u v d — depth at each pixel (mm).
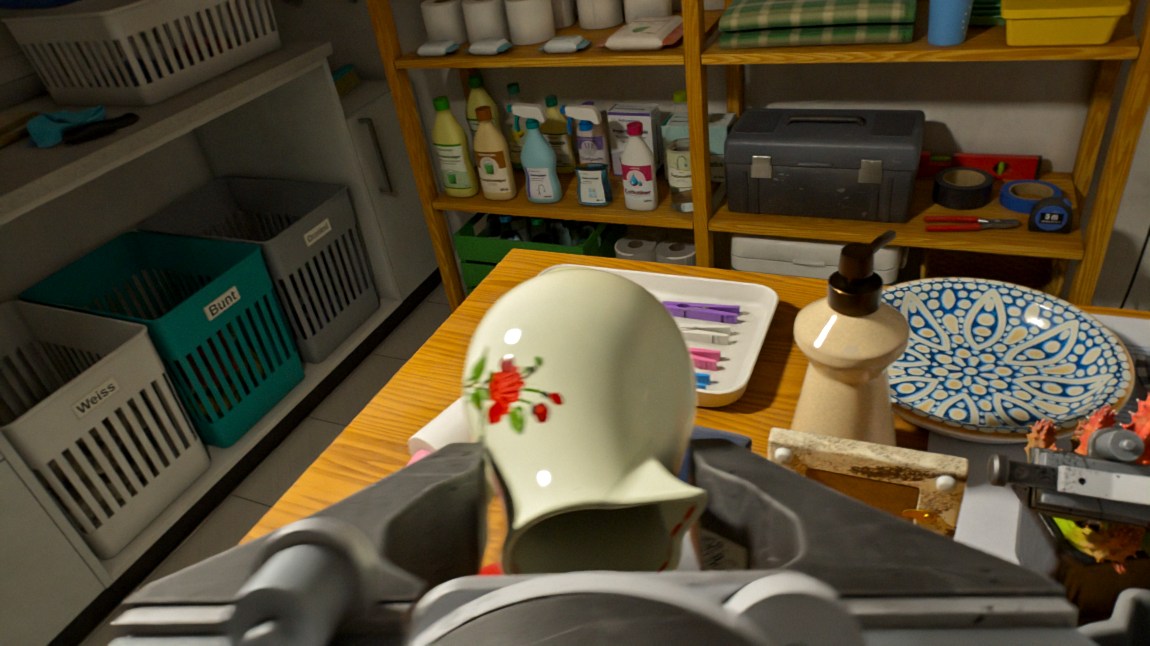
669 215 1795
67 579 1506
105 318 1678
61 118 1534
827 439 407
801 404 510
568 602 75
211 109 1645
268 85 1800
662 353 186
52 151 1472
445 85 2252
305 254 2008
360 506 144
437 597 87
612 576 81
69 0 1555
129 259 2086
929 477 386
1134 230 1712
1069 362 580
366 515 139
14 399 1933
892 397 547
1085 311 642
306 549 101
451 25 1849
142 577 1728
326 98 2009
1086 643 98
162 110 1608
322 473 610
